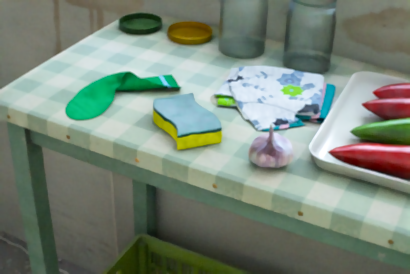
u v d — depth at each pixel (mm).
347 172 842
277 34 1234
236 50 1183
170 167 882
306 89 1024
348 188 833
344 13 1148
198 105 952
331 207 798
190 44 1196
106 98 1011
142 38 1217
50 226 1190
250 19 1246
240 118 976
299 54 1179
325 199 812
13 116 990
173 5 1313
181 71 1103
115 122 955
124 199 1660
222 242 1568
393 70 1140
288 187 832
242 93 1007
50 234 1197
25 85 1047
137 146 902
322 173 860
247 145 913
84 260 1874
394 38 1125
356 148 848
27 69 1604
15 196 1889
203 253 1618
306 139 931
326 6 1159
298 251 1469
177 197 1566
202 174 861
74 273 1875
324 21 1175
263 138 856
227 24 1275
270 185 834
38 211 1141
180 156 885
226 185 851
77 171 1695
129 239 1727
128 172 985
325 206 799
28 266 1887
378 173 858
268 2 1210
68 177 1725
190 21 1261
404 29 1107
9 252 1934
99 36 1222
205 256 1488
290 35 1222
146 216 1565
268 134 862
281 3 1199
